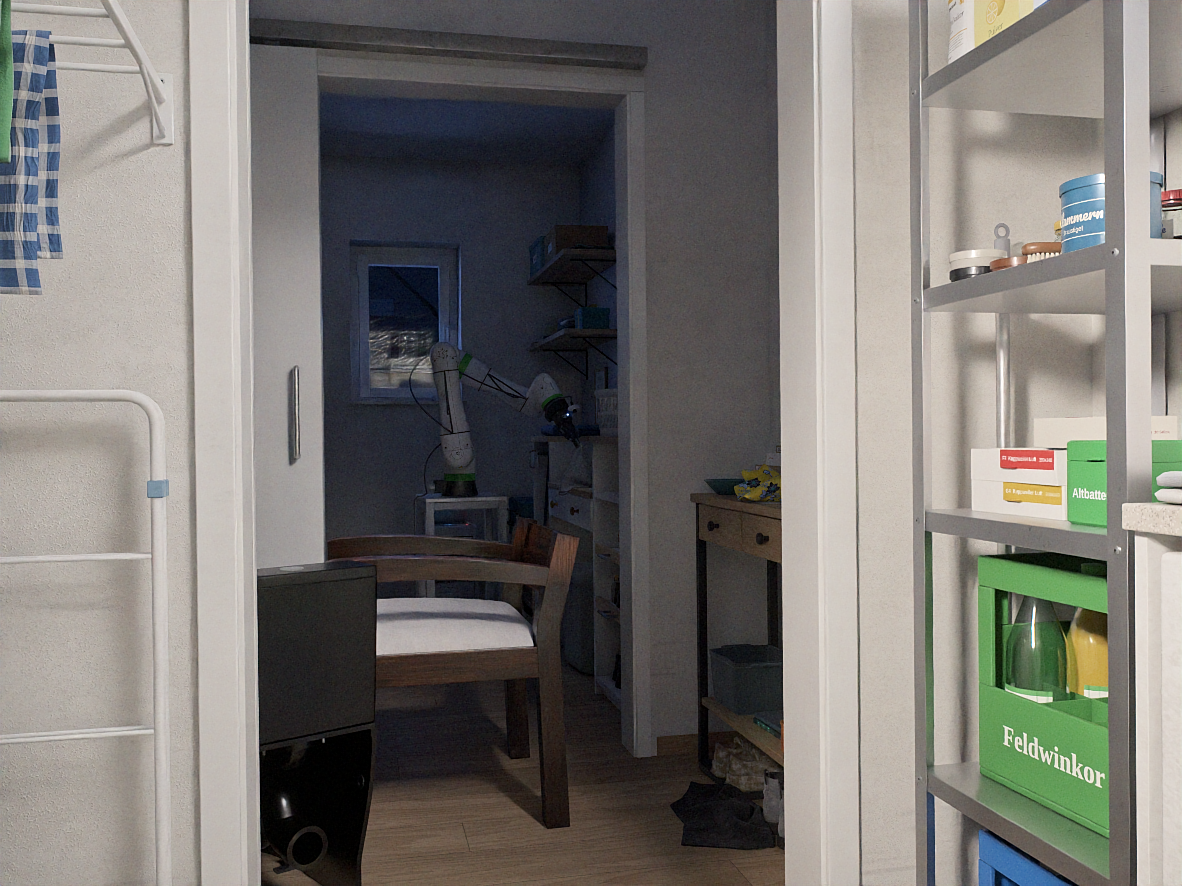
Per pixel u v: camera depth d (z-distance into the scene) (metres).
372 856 2.423
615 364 5.139
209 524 1.485
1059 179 1.801
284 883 2.282
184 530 1.490
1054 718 1.380
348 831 2.196
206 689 1.485
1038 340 1.793
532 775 2.986
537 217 5.852
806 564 1.751
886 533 1.732
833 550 1.697
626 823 2.611
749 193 3.213
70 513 1.457
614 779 2.944
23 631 1.444
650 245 3.144
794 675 1.805
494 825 2.607
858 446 1.720
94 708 1.465
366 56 2.957
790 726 1.824
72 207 1.455
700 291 3.180
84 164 1.458
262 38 2.849
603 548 3.763
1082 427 1.472
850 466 1.703
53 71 1.282
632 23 3.128
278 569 2.125
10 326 1.439
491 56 3.004
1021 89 1.497
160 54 1.479
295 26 2.853
